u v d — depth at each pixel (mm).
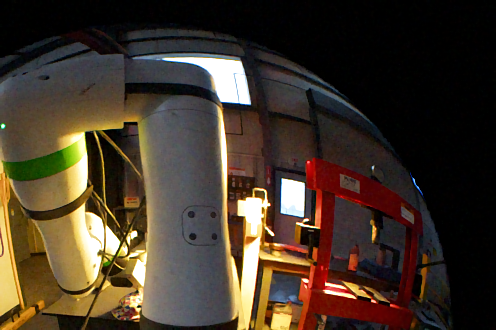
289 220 4501
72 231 407
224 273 264
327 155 3281
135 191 5050
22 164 240
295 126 3325
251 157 3986
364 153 2734
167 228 250
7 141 204
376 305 953
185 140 203
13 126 184
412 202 2482
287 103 3030
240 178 4295
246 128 3767
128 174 4882
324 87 2030
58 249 438
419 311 928
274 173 3996
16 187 283
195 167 216
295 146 3603
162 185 234
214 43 2358
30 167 247
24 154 226
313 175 826
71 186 309
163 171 226
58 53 3089
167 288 267
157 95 184
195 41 2457
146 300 296
